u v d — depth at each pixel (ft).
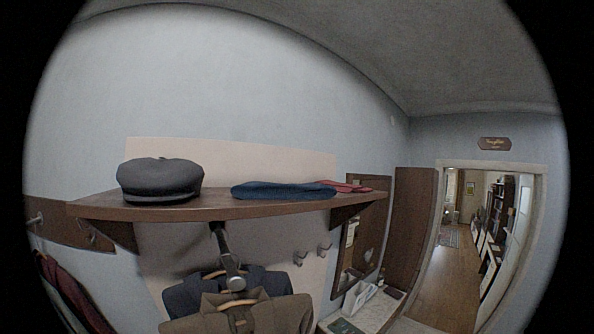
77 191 0.458
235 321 0.883
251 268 1.347
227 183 1.439
